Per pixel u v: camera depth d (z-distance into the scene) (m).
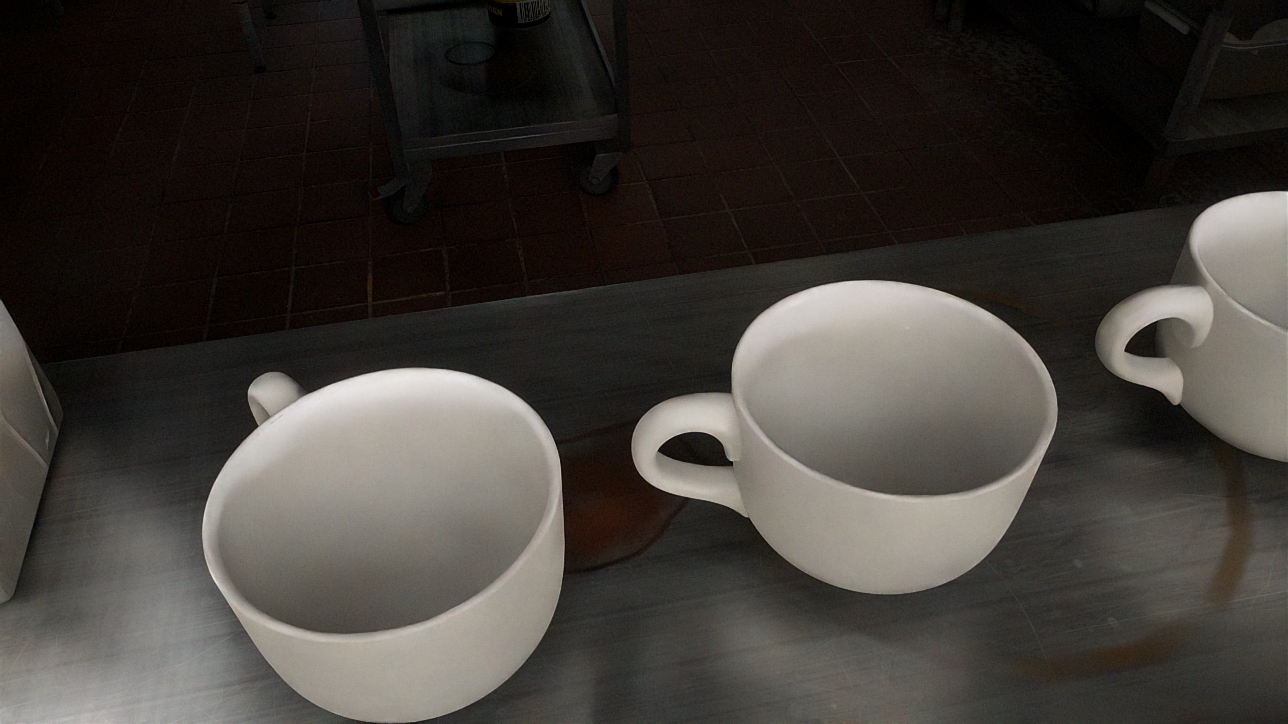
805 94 2.558
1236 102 2.080
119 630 0.372
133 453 0.439
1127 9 2.374
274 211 2.195
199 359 0.485
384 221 2.158
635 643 0.364
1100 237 0.548
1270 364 0.373
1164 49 2.148
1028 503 0.409
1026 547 0.393
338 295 1.968
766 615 0.372
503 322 0.502
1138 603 0.373
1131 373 0.406
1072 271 0.525
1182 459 0.426
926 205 2.170
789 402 0.415
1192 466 0.423
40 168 2.351
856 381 0.419
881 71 2.646
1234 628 0.364
